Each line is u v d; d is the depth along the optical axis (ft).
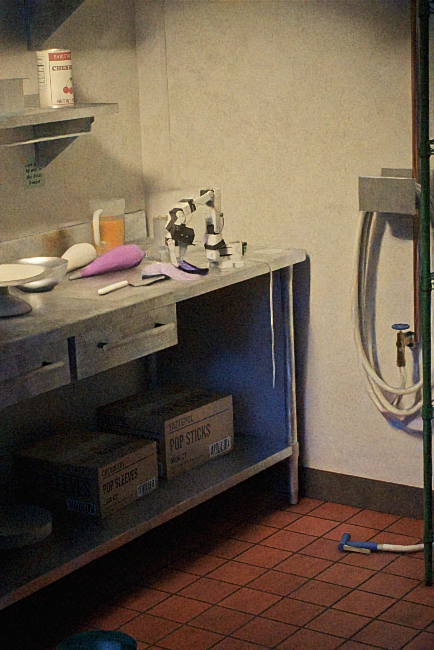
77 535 13.293
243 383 16.334
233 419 16.533
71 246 15.476
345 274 15.211
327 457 15.861
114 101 15.978
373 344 15.192
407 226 14.646
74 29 15.298
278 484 16.319
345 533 14.751
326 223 15.215
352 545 14.474
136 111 16.326
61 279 13.609
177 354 16.808
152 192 16.521
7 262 13.802
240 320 16.167
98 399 16.261
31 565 12.621
